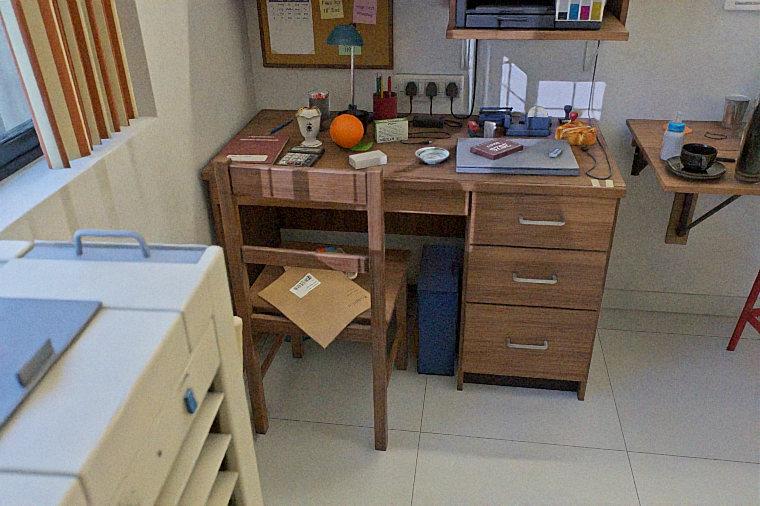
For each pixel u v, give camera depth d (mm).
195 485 906
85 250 925
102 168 1368
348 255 1598
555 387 2097
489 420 1992
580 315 1881
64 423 617
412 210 1792
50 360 688
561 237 1767
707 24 1969
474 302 1921
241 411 1027
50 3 1175
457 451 1886
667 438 1914
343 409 2046
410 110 2186
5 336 726
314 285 1796
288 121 2161
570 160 1768
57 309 771
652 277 2418
